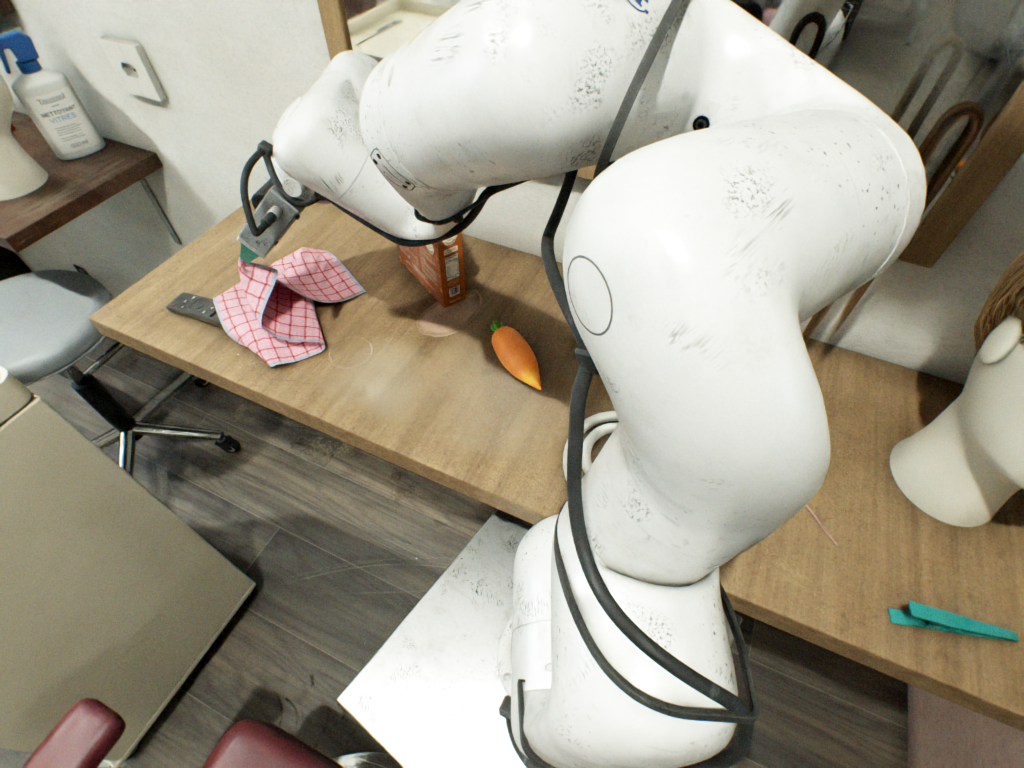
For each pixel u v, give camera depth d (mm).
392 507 1433
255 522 1397
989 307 459
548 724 266
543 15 194
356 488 1466
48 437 672
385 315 736
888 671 485
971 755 933
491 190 390
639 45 214
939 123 413
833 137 185
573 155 230
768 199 151
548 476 582
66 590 769
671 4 215
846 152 182
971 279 581
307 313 710
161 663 1014
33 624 738
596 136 225
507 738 564
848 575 517
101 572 816
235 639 1215
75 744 536
